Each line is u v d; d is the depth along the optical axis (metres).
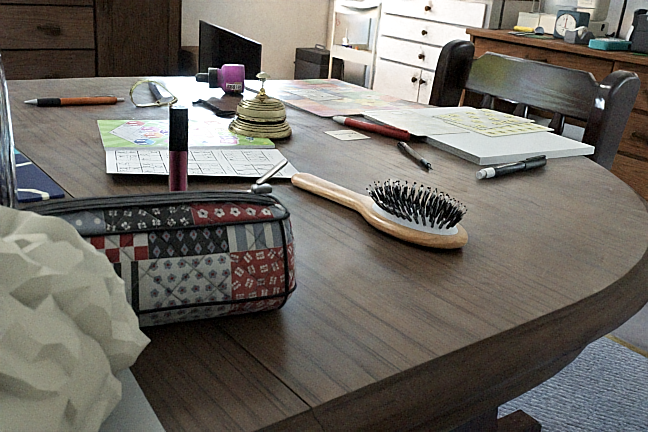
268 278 0.470
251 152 0.884
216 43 3.700
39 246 0.310
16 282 0.293
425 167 0.888
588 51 2.807
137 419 0.371
